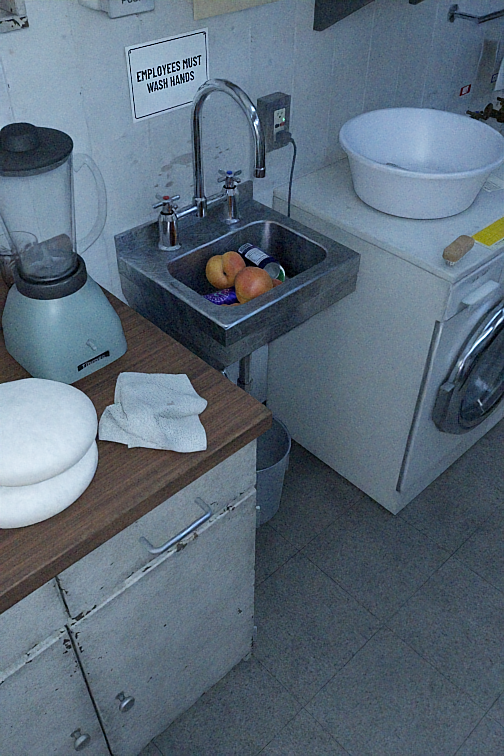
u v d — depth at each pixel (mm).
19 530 912
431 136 1790
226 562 1279
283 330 1435
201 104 1348
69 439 899
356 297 1691
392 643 1723
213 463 1039
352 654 1700
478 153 1712
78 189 1335
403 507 2017
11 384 974
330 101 1726
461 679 1657
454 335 1608
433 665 1682
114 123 1318
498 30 2108
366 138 1763
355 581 1853
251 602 1464
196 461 1007
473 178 1537
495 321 1670
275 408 2212
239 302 1497
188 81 1385
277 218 1610
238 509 1206
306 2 1506
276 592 1826
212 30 1369
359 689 1636
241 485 1171
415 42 1848
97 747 1287
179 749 1531
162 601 1178
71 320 1068
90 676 1132
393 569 1883
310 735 1557
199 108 1355
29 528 915
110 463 1002
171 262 1467
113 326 1124
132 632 1158
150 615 1173
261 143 1269
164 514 1044
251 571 1381
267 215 1620
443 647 1717
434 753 1532
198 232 1556
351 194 1711
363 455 1976
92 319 1092
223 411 1086
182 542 1134
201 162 1439
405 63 1863
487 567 1891
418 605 1803
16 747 1079
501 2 2043
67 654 1048
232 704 1606
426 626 1759
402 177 1523
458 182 1527
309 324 1879
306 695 1624
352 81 1746
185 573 1186
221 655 1495
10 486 872
